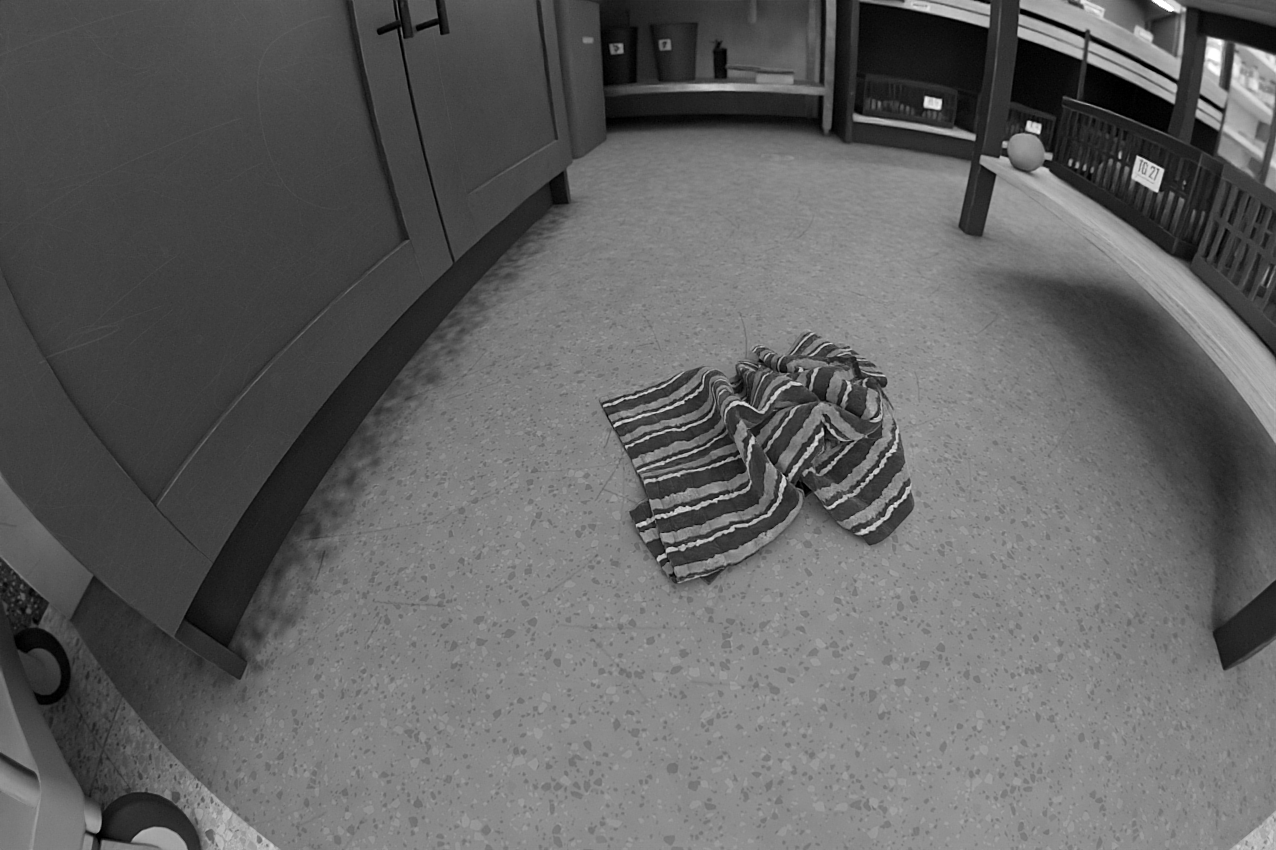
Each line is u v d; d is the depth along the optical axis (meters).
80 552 0.124
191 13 0.134
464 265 0.695
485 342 0.598
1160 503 0.326
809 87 1.504
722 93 2.046
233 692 0.245
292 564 0.348
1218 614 0.219
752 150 1.381
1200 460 0.354
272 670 0.268
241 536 0.313
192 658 0.257
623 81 1.760
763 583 0.335
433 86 0.453
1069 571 0.300
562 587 0.340
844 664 0.282
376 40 0.335
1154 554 0.288
